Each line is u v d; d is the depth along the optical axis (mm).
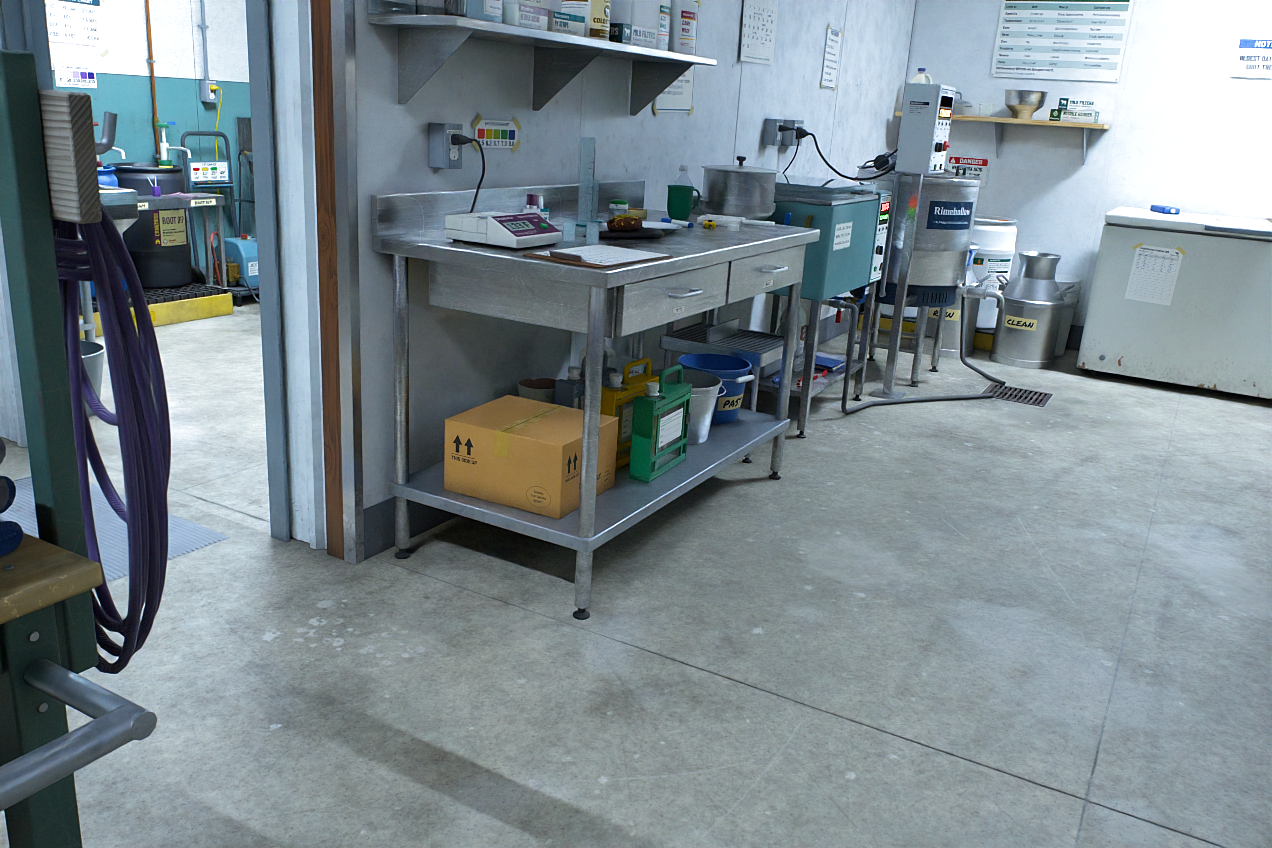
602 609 2622
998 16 5957
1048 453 4143
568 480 2600
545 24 2713
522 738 2071
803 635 2557
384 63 2510
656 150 3771
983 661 2489
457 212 2820
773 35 4452
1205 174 5632
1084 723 2255
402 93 2555
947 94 4415
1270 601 2923
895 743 2137
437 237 2619
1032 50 5906
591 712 2175
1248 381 5117
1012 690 2369
